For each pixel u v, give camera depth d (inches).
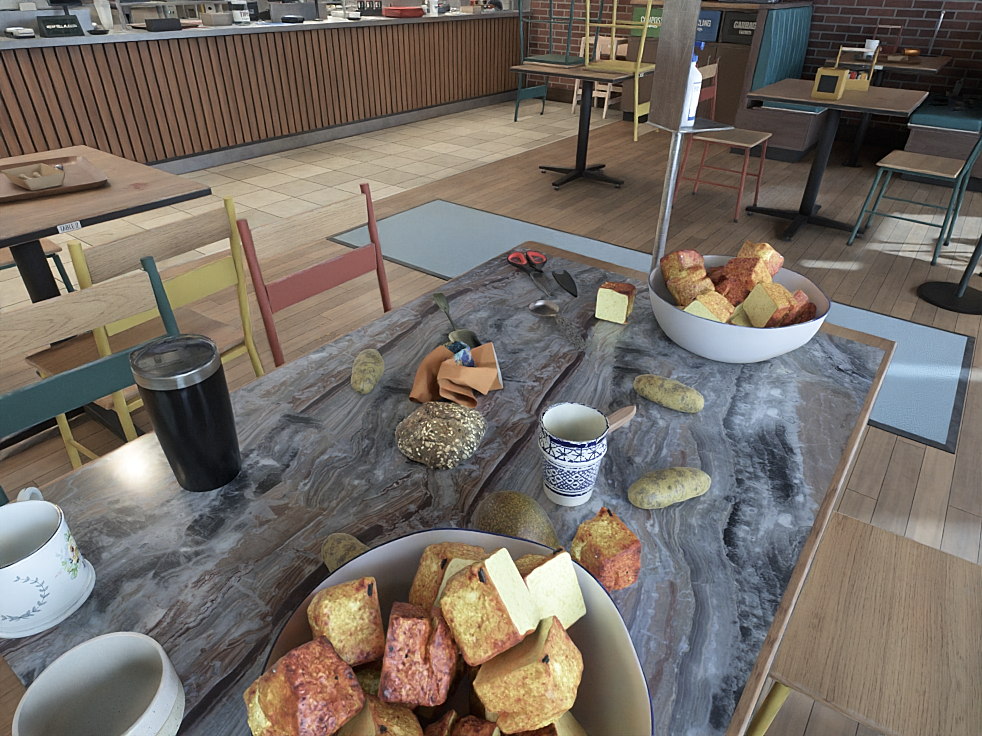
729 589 24.51
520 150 207.81
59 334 39.94
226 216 54.95
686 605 23.85
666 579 24.87
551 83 286.11
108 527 26.72
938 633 35.99
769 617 23.46
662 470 28.53
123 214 62.91
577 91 259.17
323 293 113.75
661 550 26.12
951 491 72.14
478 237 138.22
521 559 20.78
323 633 17.80
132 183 69.44
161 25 160.15
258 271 51.31
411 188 169.54
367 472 29.90
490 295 46.50
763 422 33.74
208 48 171.91
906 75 208.32
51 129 148.73
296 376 36.86
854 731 48.95
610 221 149.33
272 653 18.09
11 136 143.00
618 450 31.57
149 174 72.55
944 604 37.67
